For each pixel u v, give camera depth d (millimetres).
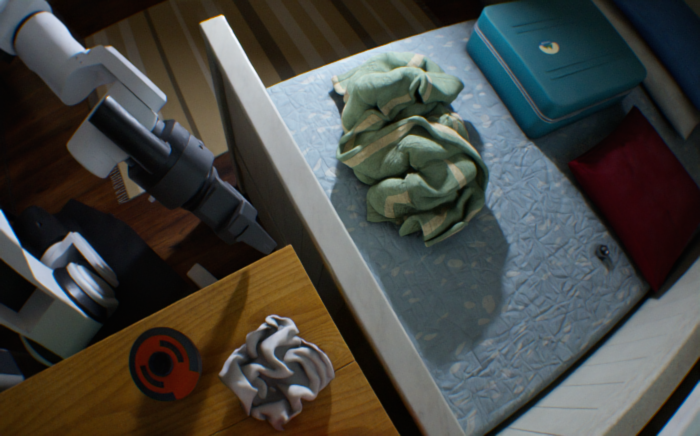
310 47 1697
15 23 399
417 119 839
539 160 1031
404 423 790
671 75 1093
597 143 1082
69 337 664
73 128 1469
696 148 1162
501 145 1029
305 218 663
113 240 1192
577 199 1011
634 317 921
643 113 1160
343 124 912
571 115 975
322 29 1737
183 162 474
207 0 1734
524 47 950
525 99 985
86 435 513
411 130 862
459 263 918
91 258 1006
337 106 1004
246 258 1401
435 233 847
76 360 547
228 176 1483
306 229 664
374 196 880
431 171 834
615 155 947
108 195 1405
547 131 1027
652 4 1041
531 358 869
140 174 458
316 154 958
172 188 478
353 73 1003
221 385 571
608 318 920
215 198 508
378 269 892
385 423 581
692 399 513
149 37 1636
